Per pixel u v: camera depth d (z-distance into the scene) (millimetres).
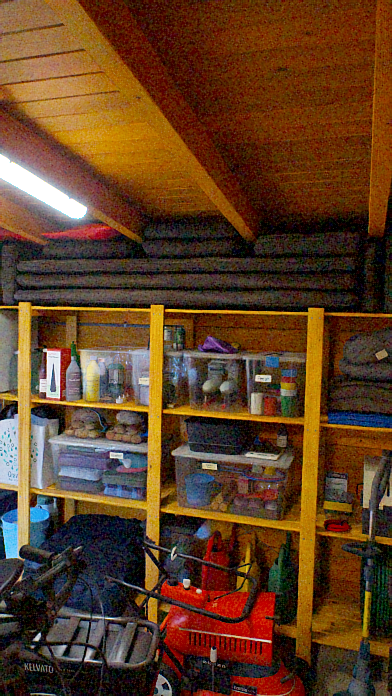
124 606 2666
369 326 2807
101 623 1419
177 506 2717
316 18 1131
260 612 2204
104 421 3055
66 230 2737
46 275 2774
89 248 2700
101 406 2751
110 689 1306
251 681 2180
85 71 1387
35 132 1773
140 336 3211
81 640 1385
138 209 2568
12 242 2896
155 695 2243
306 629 2459
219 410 2676
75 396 2865
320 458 2875
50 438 2910
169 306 2726
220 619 2107
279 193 2229
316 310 2374
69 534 3001
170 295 2543
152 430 2647
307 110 1523
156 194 2332
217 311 2536
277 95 1451
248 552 2629
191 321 3060
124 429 2883
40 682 1331
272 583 2599
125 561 2788
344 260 2312
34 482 2939
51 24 1202
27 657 1307
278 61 1294
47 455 2956
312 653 2671
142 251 2801
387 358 2354
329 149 1775
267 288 2426
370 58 1260
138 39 1185
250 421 2861
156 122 1392
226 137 1728
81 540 2926
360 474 2858
